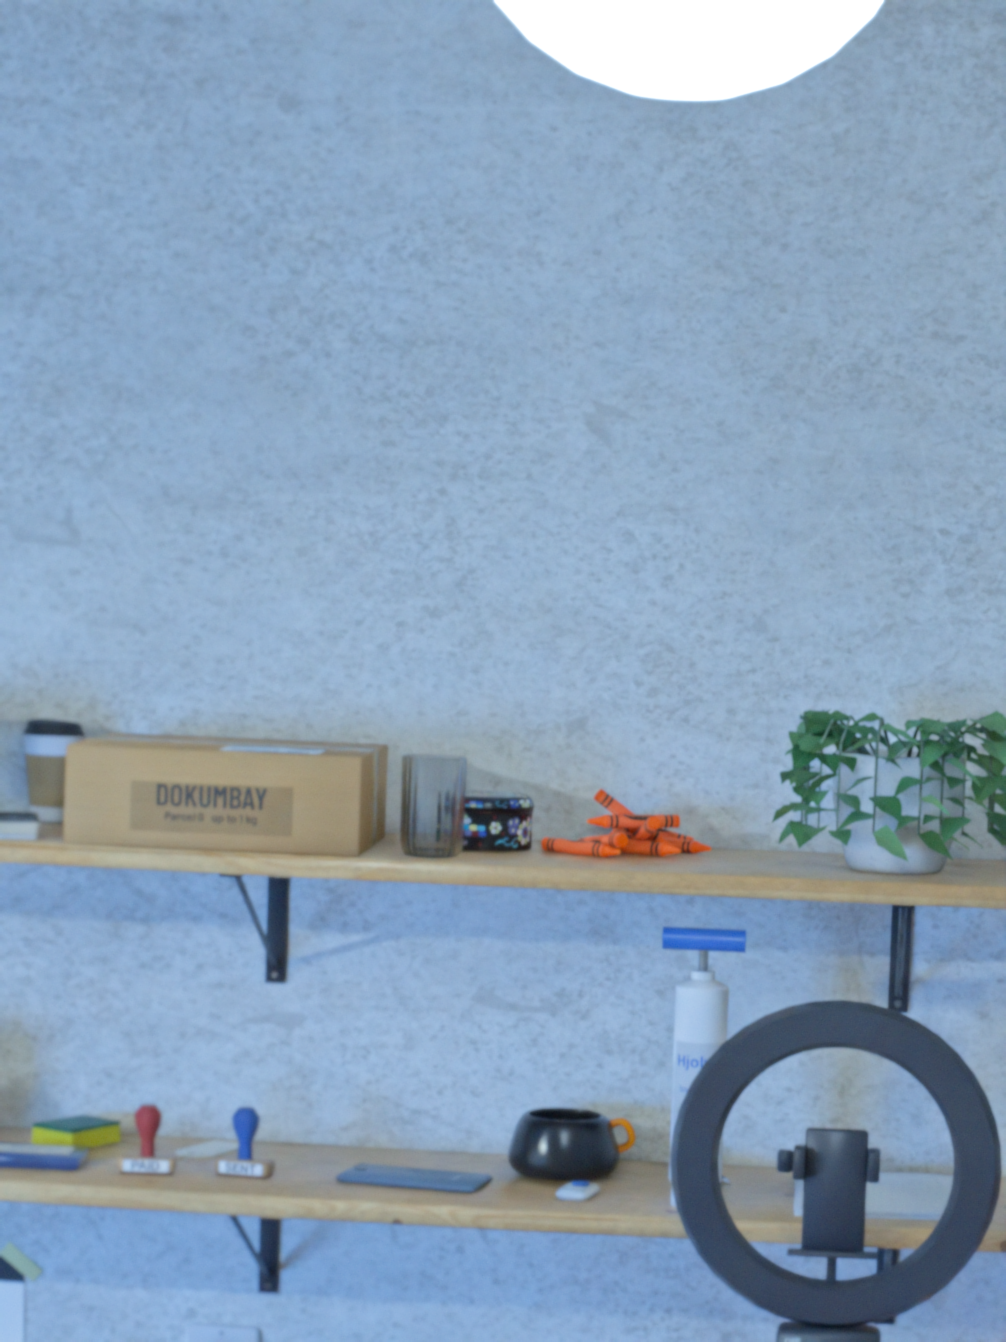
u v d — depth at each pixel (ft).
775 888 10.565
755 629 11.513
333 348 11.469
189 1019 11.573
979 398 11.478
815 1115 11.588
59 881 11.551
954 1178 10.100
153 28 11.418
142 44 11.421
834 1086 11.583
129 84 11.427
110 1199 10.609
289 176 11.442
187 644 11.514
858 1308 10.082
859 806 10.675
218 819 10.589
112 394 11.475
